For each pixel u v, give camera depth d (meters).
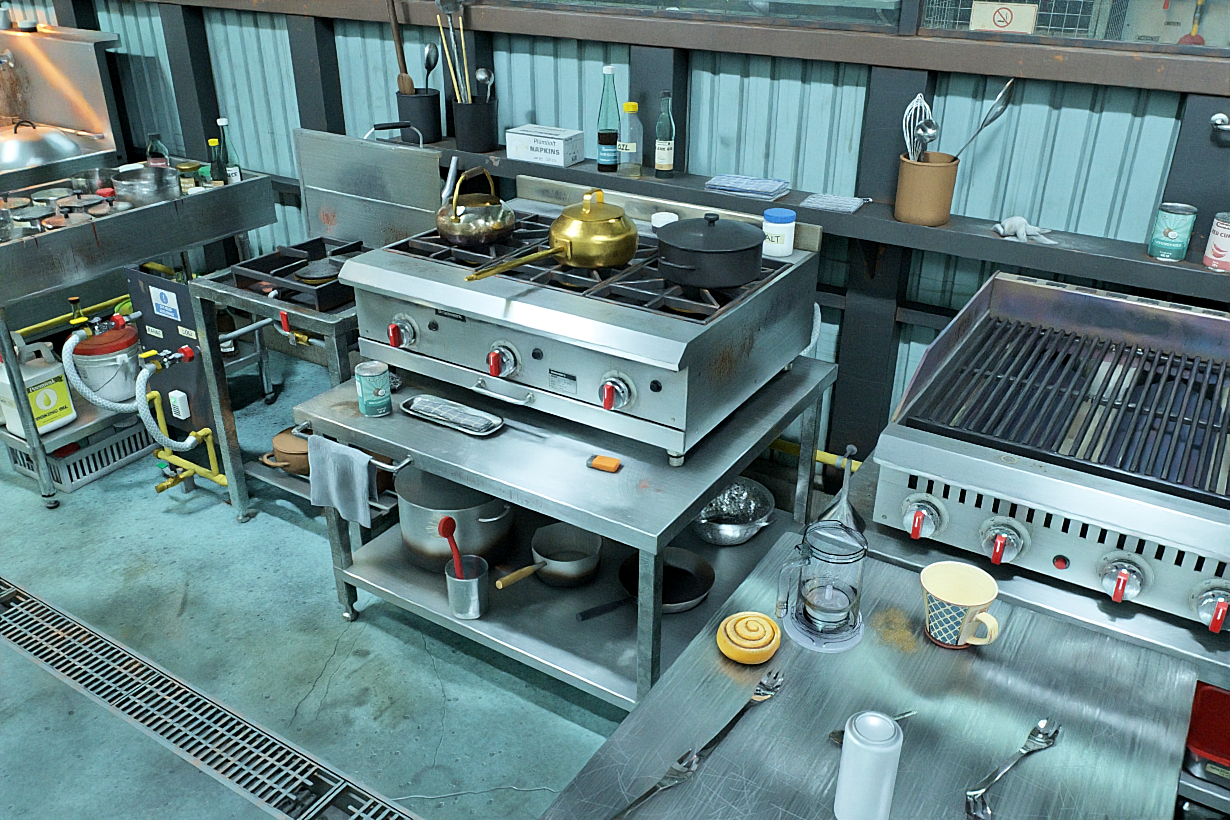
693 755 1.351
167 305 2.987
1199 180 2.206
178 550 2.969
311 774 2.225
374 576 2.579
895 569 1.725
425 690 2.452
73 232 2.929
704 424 2.132
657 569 2.009
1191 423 1.788
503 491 2.101
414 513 2.526
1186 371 2.059
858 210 2.540
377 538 2.731
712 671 1.497
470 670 2.516
